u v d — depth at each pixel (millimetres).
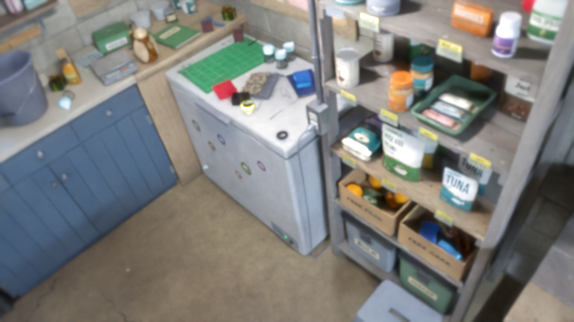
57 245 2241
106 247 2467
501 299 1966
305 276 2191
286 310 2068
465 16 999
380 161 1573
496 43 920
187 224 2526
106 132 2158
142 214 2622
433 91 1288
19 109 1830
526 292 1085
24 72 1775
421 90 1317
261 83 1986
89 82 2120
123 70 2094
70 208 2201
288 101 1882
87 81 2130
